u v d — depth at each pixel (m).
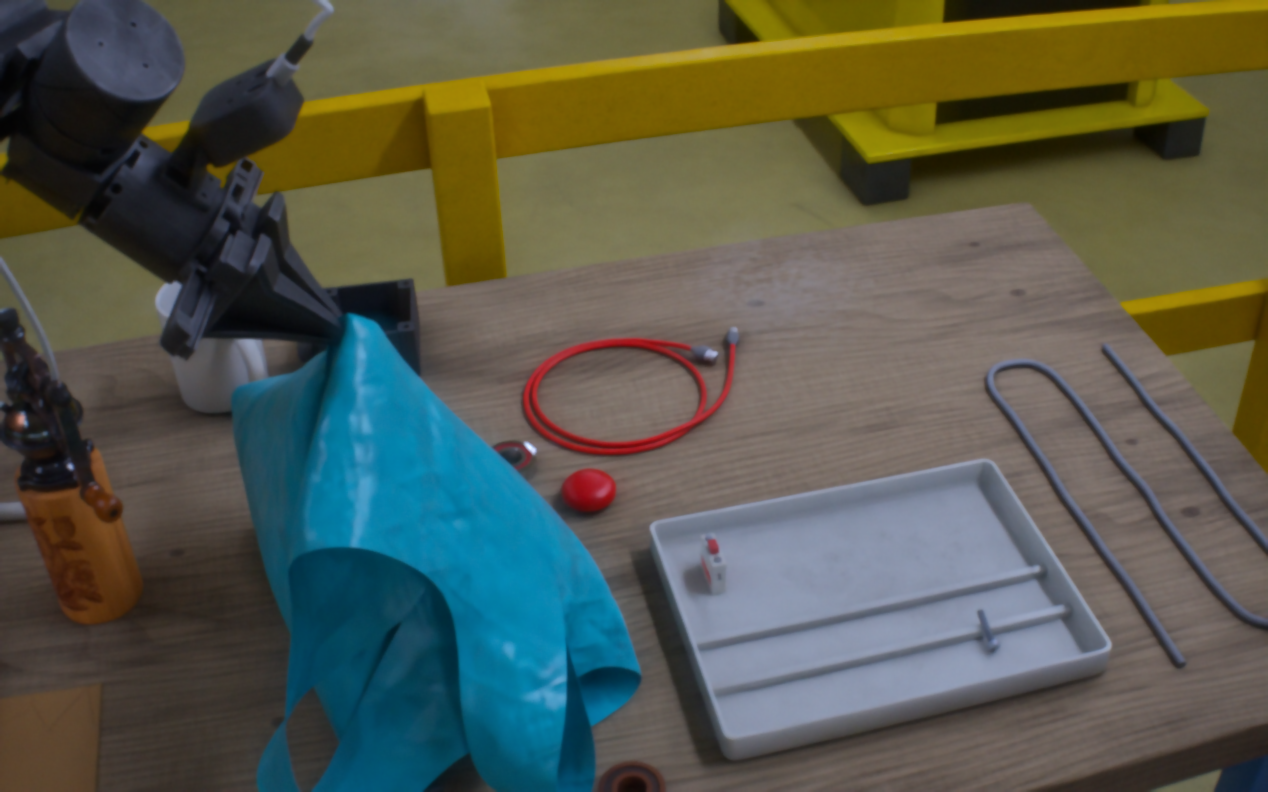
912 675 0.888
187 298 0.681
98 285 2.976
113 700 0.886
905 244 1.316
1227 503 1.009
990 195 3.179
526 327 1.221
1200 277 2.888
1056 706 0.866
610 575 0.975
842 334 1.201
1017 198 3.166
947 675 0.886
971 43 1.457
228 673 0.906
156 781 0.833
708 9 4.108
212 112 0.659
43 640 0.929
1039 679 0.868
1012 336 1.192
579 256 3.003
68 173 0.650
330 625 0.776
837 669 0.893
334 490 0.709
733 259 1.301
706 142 3.413
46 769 0.837
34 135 0.638
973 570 0.962
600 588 0.876
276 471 0.813
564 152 3.390
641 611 0.947
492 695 0.775
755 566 0.973
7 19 0.653
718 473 1.059
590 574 0.872
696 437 1.094
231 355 1.104
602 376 1.161
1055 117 3.209
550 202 3.195
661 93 1.408
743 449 1.081
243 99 0.653
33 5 0.667
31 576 0.981
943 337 1.193
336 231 3.122
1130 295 2.837
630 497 1.040
